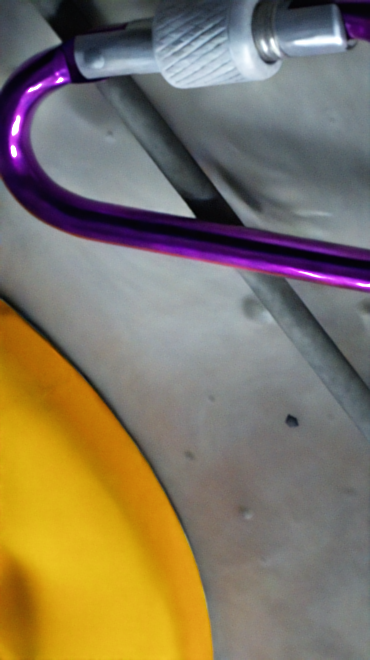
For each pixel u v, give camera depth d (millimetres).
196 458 310
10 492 304
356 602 309
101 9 267
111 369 309
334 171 261
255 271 262
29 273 306
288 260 258
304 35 240
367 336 275
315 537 306
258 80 259
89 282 300
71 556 307
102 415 309
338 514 300
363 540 300
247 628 328
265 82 259
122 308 299
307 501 302
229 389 297
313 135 260
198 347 295
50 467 302
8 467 303
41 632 317
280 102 260
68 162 287
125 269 294
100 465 306
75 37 259
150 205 283
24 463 302
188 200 269
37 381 305
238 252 261
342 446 291
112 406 314
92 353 309
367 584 306
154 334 299
